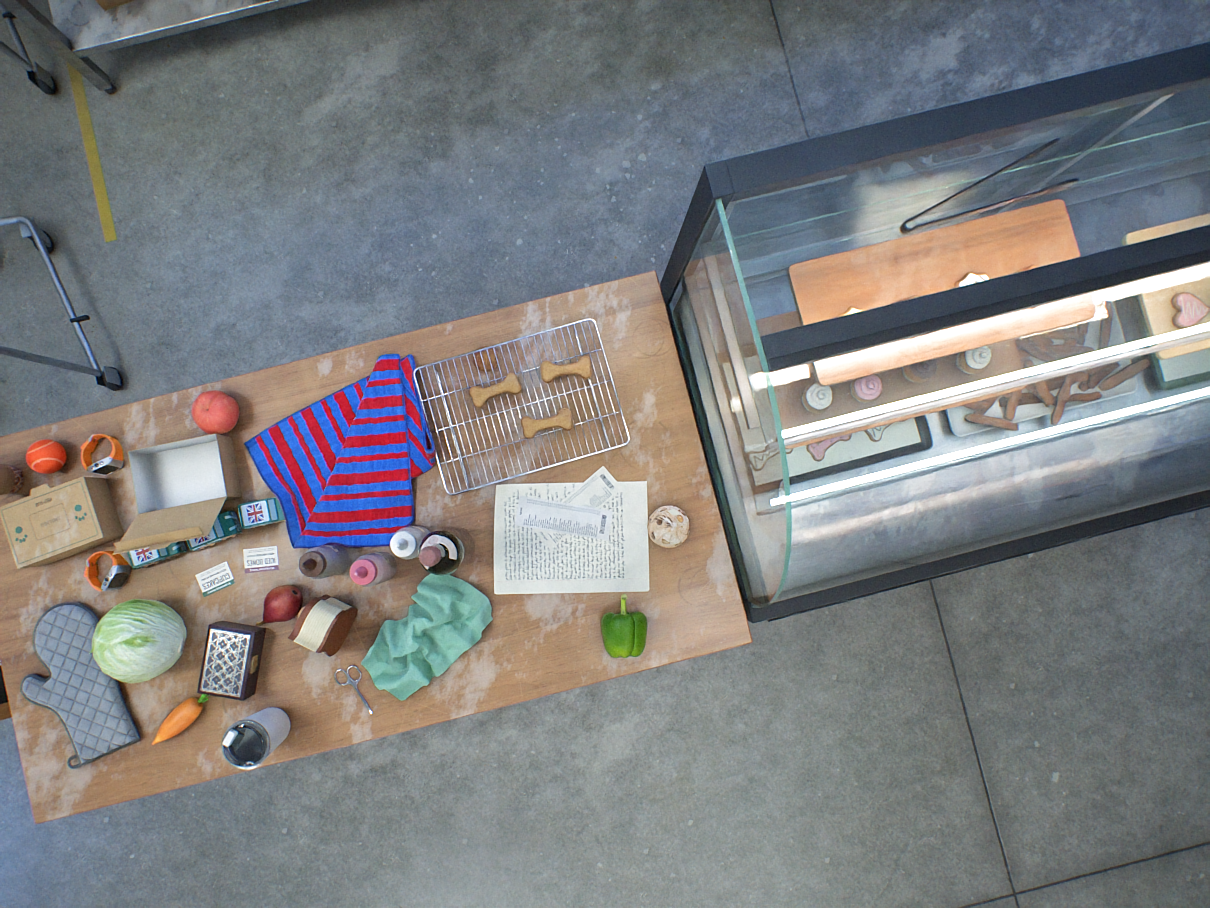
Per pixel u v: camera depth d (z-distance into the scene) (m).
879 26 2.481
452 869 2.344
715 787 2.357
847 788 2.357
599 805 2.354
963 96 2.469
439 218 2.447
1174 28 2.482
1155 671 2.376
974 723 2.368
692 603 1.492
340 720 1.480
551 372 1.473
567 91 2.469
